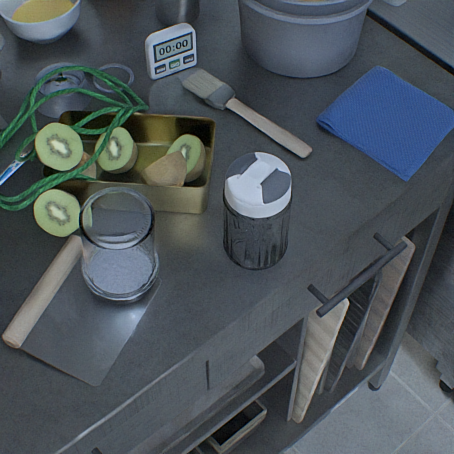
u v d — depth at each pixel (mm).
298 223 939
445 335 1611
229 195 811
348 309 1486
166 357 832
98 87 1077
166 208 939
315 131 1029
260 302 874
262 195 794
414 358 1828
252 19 1042
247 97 1066
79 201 943
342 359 1626
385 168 991
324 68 1079
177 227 935
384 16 1178
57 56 1119
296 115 1046
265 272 897
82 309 859
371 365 1630
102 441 894
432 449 1689
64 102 1030
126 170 965
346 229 934
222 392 1285
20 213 947
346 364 1623
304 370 1442
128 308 864
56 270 873
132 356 832
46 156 899
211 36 1144
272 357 1343
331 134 1026
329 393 1593
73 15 1098
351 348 1458
